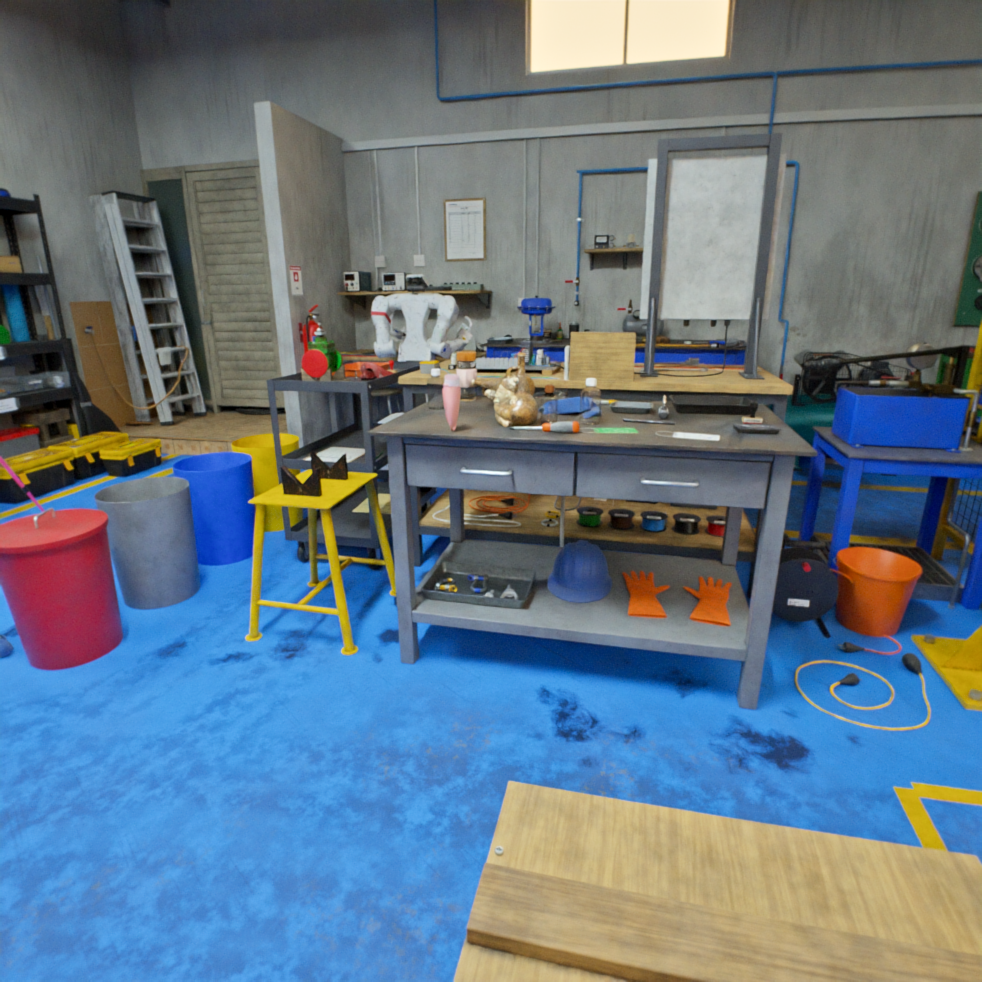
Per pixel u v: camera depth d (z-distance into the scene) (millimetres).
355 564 2764
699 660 2009
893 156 3928
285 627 2236
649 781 1507
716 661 2002
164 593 2366
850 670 1940
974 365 2493
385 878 1256
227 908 1191
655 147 4244
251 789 1490
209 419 5424
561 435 1669
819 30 3820
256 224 5068
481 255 4738
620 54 4172
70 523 1968
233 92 4820
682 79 4037
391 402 5301
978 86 3708
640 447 1571
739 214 2290
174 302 5286
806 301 4309
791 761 1562
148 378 5424
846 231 4121
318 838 1352
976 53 3661
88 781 1511
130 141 5043
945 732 1651
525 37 4227
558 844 634
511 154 4479
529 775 1531
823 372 3996
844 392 2436
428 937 1136
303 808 1434
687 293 2417
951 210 3939
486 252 4734
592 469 1664
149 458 4351
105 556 2030
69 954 1098
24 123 4145
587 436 1654
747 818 1392
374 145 4651
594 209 4459
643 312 2478
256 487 3064
